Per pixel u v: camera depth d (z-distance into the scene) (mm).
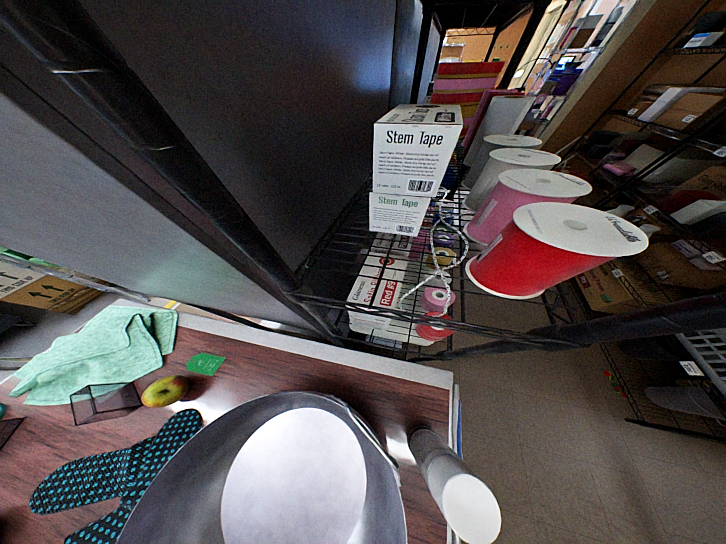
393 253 497
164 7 108
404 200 243
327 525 300
